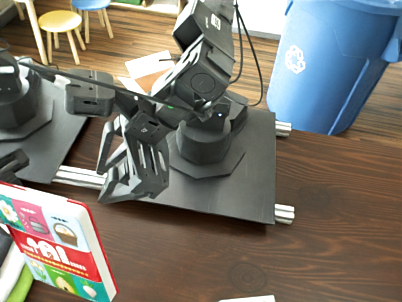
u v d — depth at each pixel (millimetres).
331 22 1597
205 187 800
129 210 781
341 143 999
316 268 728
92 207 777
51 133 868
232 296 672
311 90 1898
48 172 786
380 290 708
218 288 680
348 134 2178
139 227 755
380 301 692
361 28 1564
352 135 2175
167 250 724
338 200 857
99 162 467
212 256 725
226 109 778
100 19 2698
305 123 2067
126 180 393
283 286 695
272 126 965
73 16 2289
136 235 741
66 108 337
